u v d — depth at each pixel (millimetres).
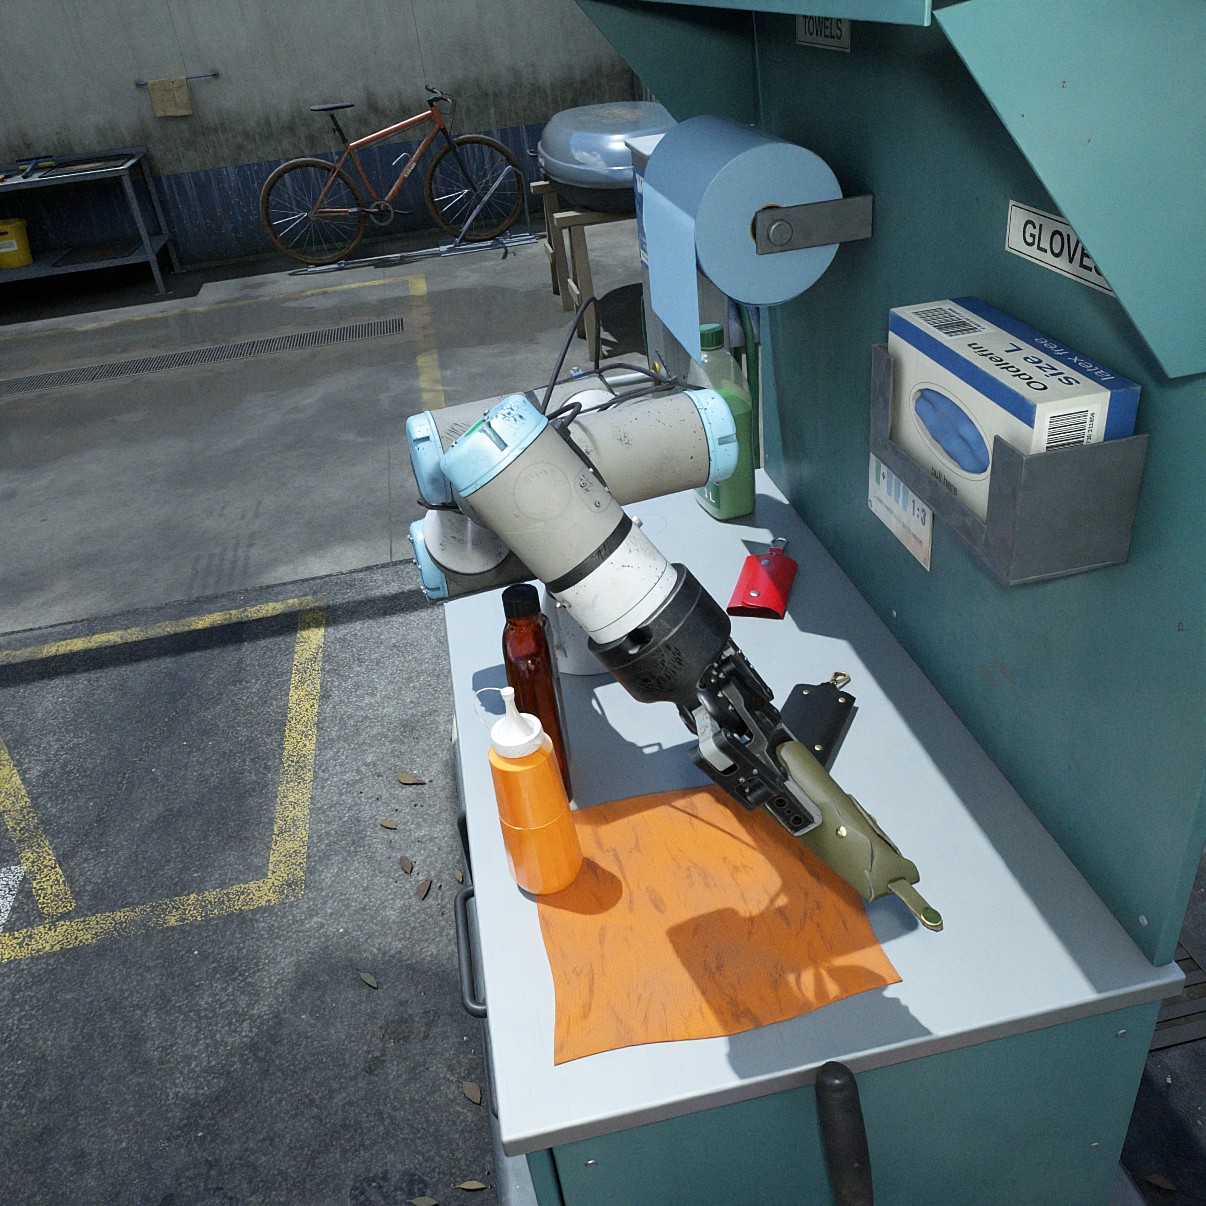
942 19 406
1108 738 773
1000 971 783
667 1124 756
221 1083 1836
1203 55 432
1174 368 504
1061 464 660
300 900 2184
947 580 995
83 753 2695
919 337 787
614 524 580
